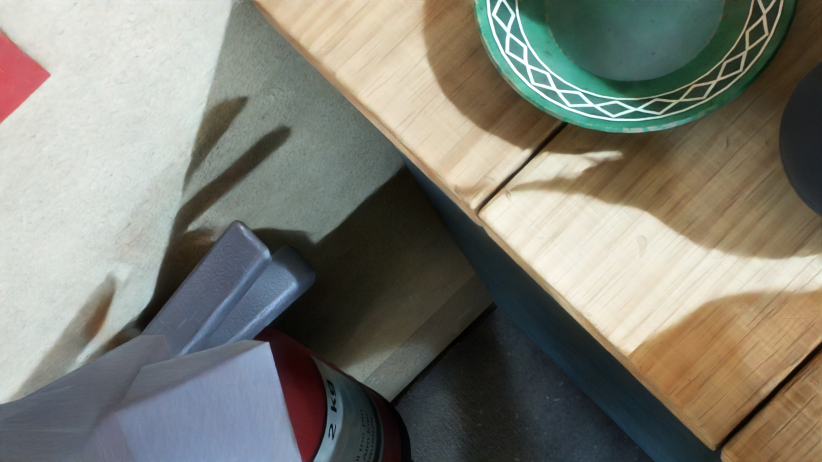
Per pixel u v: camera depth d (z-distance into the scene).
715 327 0.492
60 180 0.590
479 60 0.543
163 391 0.061
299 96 0.694
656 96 0.507
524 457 1.230
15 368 0.686
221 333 0.629
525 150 0.528
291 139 0.723
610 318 0.502
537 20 0.533
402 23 0.555
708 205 0.505
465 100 0.539
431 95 0.543
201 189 0.690
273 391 0.069
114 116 0.584
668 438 0.879
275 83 0.666
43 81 0.526
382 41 0.555
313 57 0.561
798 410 0.477
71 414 0.057
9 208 0.578
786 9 0.497
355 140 0.782
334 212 0.838
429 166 0.535
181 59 0.590
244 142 0.687
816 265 0.490
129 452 0.059
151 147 0.625
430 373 1.272
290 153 0.734
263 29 0.621
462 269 1.127
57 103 0.548
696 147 0.512
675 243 0.504
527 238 0.517
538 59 0.522
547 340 1.081
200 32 0.585
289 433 0.071
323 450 0.727
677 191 0.509
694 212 0.506
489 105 0.536
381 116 0.546
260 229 0.778
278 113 0.691
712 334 0.492
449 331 1.240
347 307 0.986
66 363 0.724
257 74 0.647
